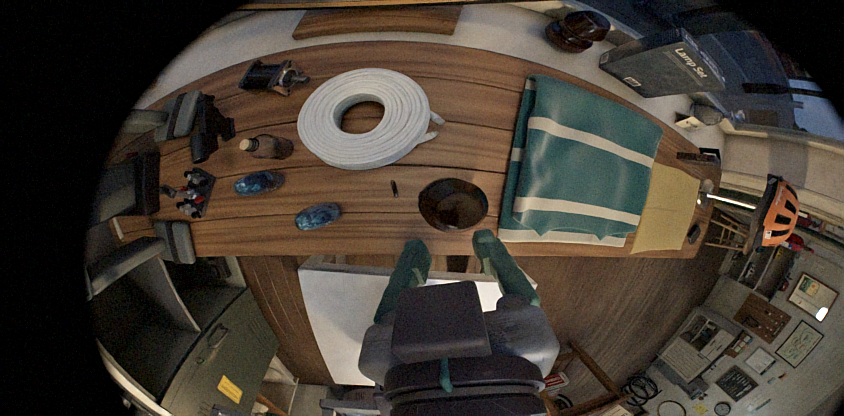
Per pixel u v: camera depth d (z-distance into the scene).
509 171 0.327
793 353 0.894
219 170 0.186
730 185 0.590
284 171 0.237
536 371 0.079
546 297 1.294
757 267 1.687
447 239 0.372
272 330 0.913
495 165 0.328
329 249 0.322
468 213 0.253
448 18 0.149
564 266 1.207
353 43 0.152
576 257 1.198
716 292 2.320
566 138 0.310
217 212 0.217
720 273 2.087
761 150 0.301
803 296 0.962
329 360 0.519
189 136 0.117
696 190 0.477
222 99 0.116
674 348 2.554
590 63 0.248
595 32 0.148
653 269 1.510
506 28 0.187
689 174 0.445
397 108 0.206
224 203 0.216
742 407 1.277
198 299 0.500
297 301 0.886
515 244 0.411
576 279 1.288
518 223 0.368
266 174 0.193
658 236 0.516
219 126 0.129
